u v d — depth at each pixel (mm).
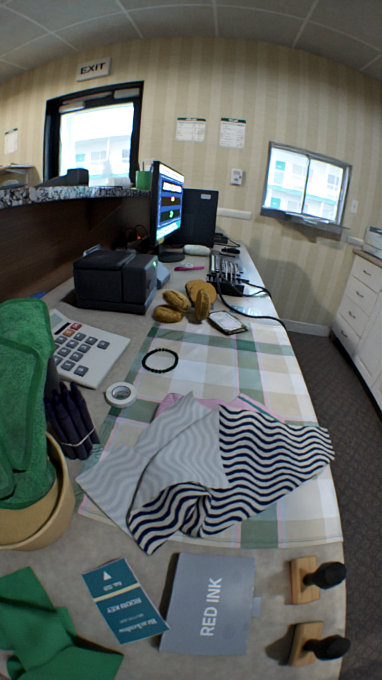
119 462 258
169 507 199
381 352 1240
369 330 1413
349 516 705
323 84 963
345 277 1780
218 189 1638
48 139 1566
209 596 125
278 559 163
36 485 188
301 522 196
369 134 1087
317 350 1880
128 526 195
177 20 707
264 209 1651
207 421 299
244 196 1631
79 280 558
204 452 276
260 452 280
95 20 617
